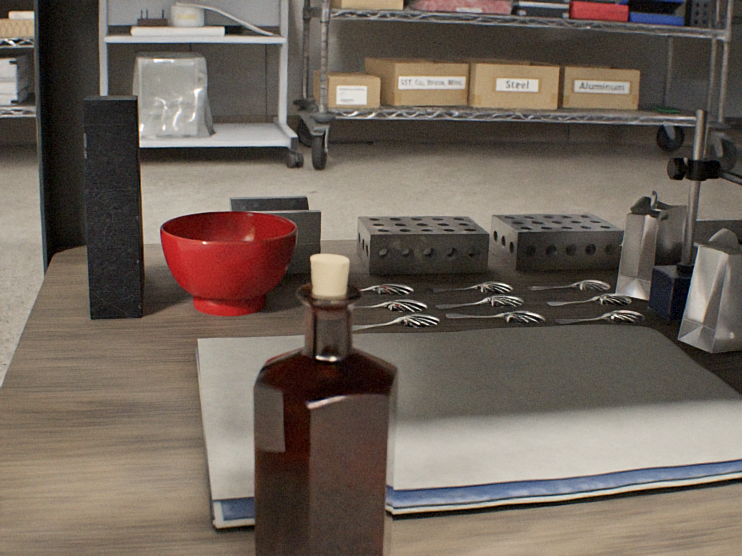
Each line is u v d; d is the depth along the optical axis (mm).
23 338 943
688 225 1050
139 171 1027
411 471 681
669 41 3826
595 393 831
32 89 3540
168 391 834
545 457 708
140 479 679
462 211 2650
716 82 4121
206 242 978
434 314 1068
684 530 634
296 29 3690
